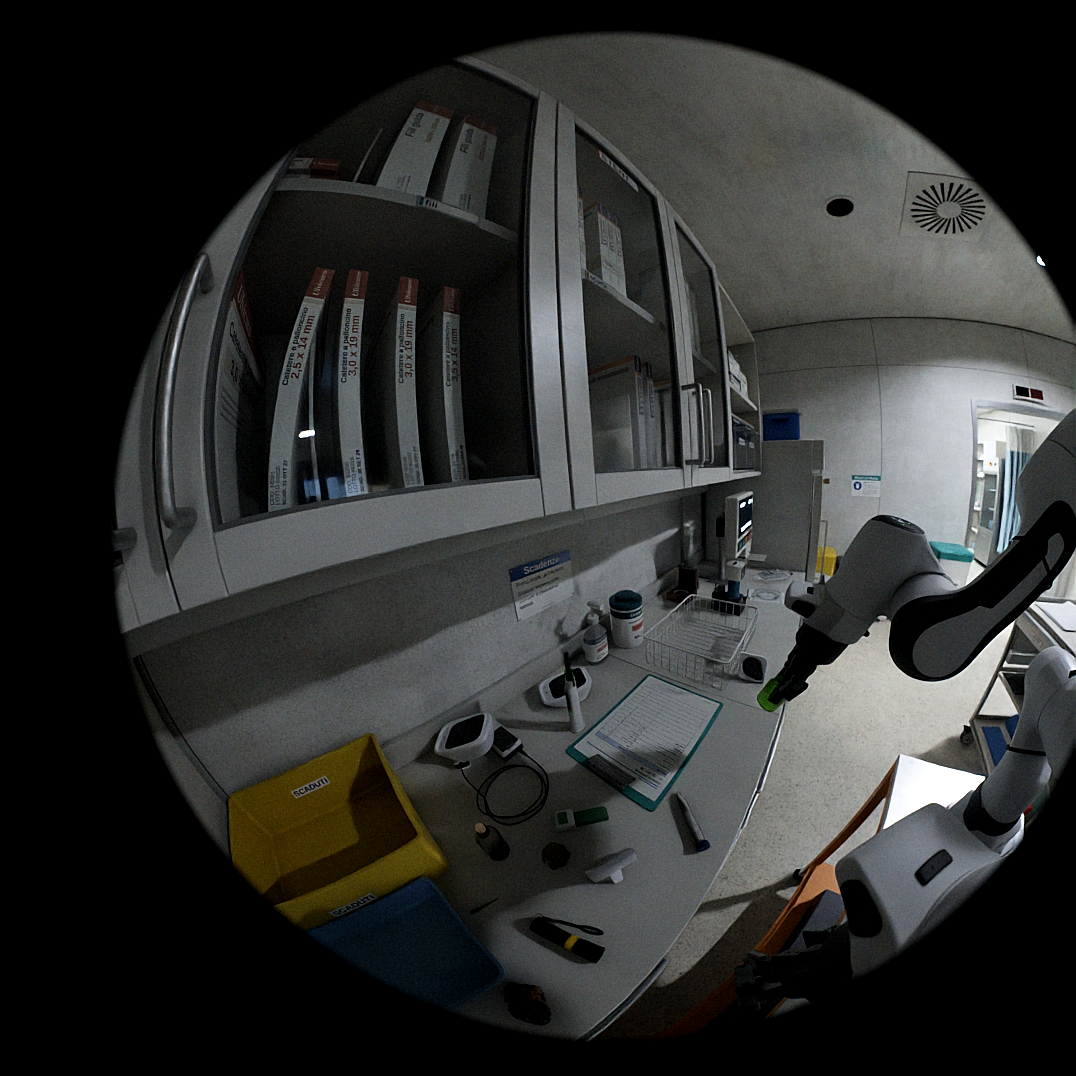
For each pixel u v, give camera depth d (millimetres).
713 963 313
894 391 1889
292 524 120
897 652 215
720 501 1591
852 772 939
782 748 1214
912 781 310
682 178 809
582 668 734
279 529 113
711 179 793
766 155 566
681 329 505
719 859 281
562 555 816
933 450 1779
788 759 1139
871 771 898
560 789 435
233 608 209
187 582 60
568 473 315
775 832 788
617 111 425
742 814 350
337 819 264
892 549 257
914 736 964
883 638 1890
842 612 309
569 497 312
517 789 430
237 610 215
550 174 208
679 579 1281
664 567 1352
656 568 1288
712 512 1636
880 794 390
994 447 2343
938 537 1886
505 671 687
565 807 398
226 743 162
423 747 483
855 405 2167
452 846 296
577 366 300
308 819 229
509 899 224
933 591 204
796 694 356
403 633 483
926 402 1712
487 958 121
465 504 219
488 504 236
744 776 424
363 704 408
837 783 915
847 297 1608
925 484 1897
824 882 422
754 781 409
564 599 836
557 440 290
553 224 235
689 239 541
